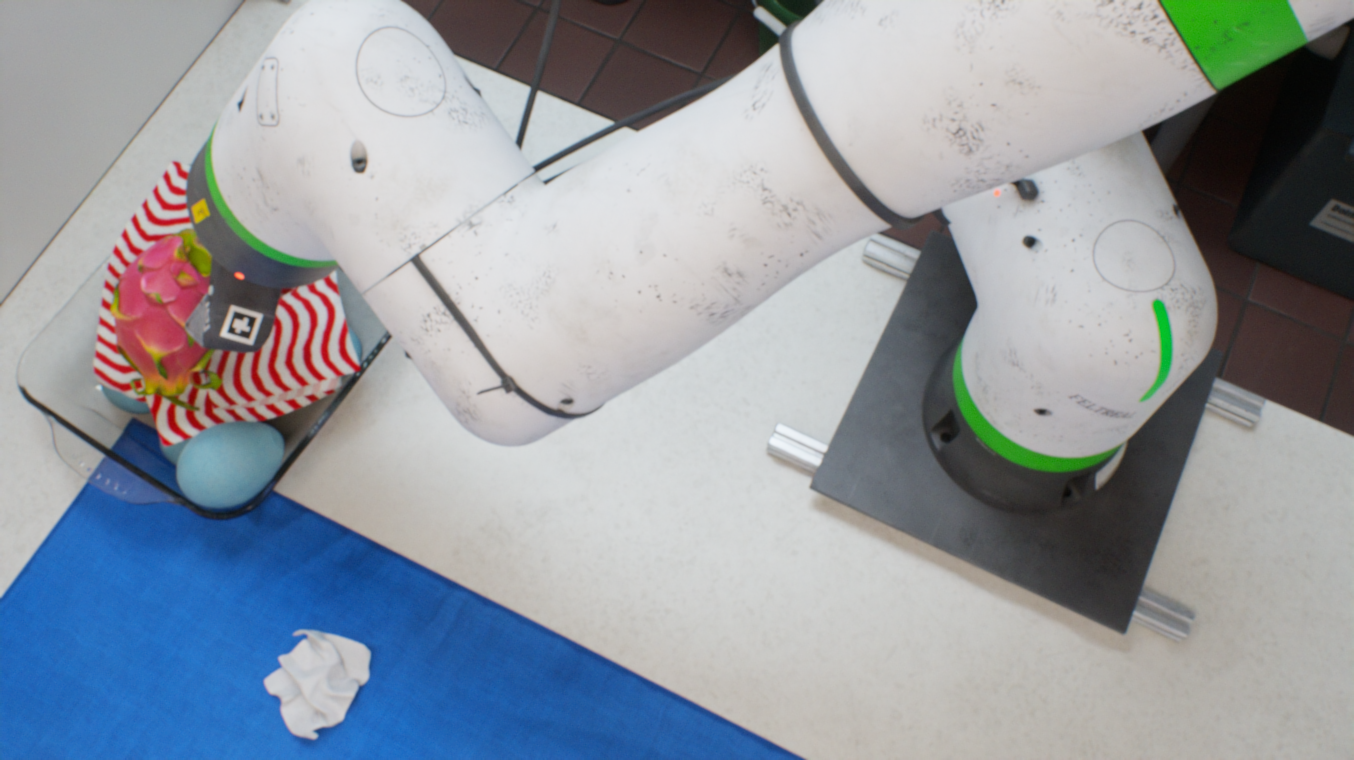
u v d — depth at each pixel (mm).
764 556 945
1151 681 908
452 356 582
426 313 576
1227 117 2085
